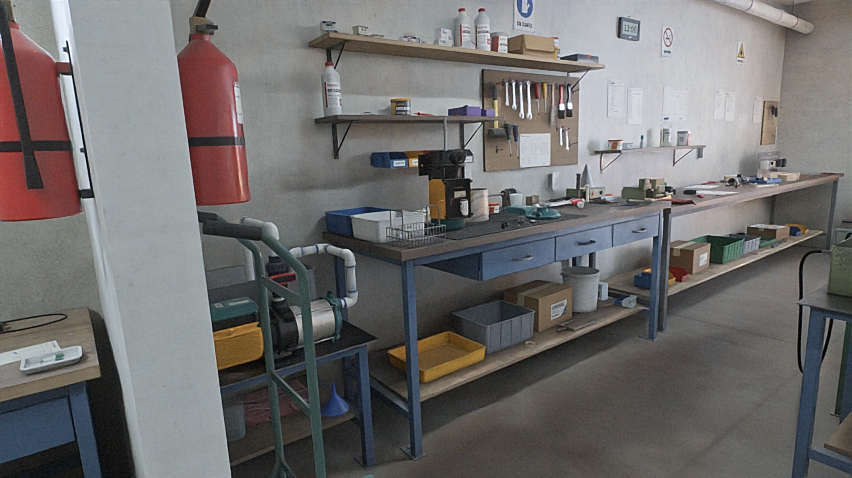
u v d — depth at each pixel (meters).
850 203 5.225
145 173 0.870
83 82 0.801
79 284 1.809
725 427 2.157
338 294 2.406
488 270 2.147
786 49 5.480
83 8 0.789
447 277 2.895
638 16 3.725
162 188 0.889
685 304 3.793
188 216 0.922
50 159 0.934
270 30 2.105
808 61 5.338
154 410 0.929
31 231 1.706
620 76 3.684
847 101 5.125
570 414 2.313
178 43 1.903
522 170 3.168
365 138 2.449
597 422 2.237
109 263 0.916
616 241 2.729
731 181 4.291
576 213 2.635
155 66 0.859
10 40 0.857
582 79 3.418
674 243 4.071
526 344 2.595
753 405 2.324
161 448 0.945
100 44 0.808
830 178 4.938
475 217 2.453
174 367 0.940
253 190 2.148
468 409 2.395
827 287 1.759
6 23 0.850
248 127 2.102
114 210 0.849
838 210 5.315
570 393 2.508
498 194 2.939
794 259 5.031
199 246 0.940
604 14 3.473
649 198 2.974
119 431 1.951
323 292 2.417
